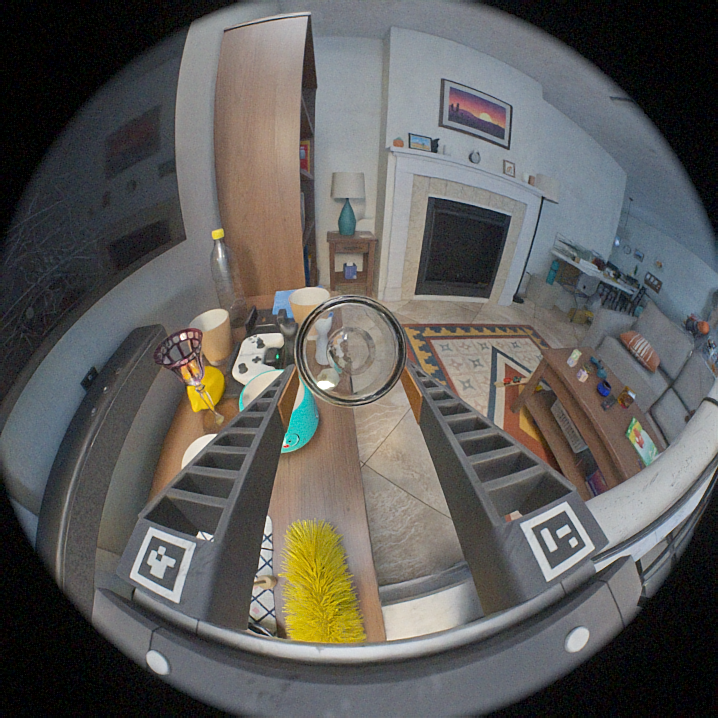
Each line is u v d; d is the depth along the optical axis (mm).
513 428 1115
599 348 1249
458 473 65
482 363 1528
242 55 221
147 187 208
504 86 792
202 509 51
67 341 156
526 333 1883
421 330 1798
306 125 775
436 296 2205
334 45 702
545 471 53
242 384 458
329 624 125
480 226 1715
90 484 119
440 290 2166
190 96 235
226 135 447
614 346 1093
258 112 417
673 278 1819
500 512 61
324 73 944
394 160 1347
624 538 73
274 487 318
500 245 1836
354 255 2237
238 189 593
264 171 571
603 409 637
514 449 65
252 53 226
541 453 976
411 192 1504
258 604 173
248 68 274
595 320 1265
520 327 1957
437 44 569
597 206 1713
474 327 1883
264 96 377
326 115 1268
